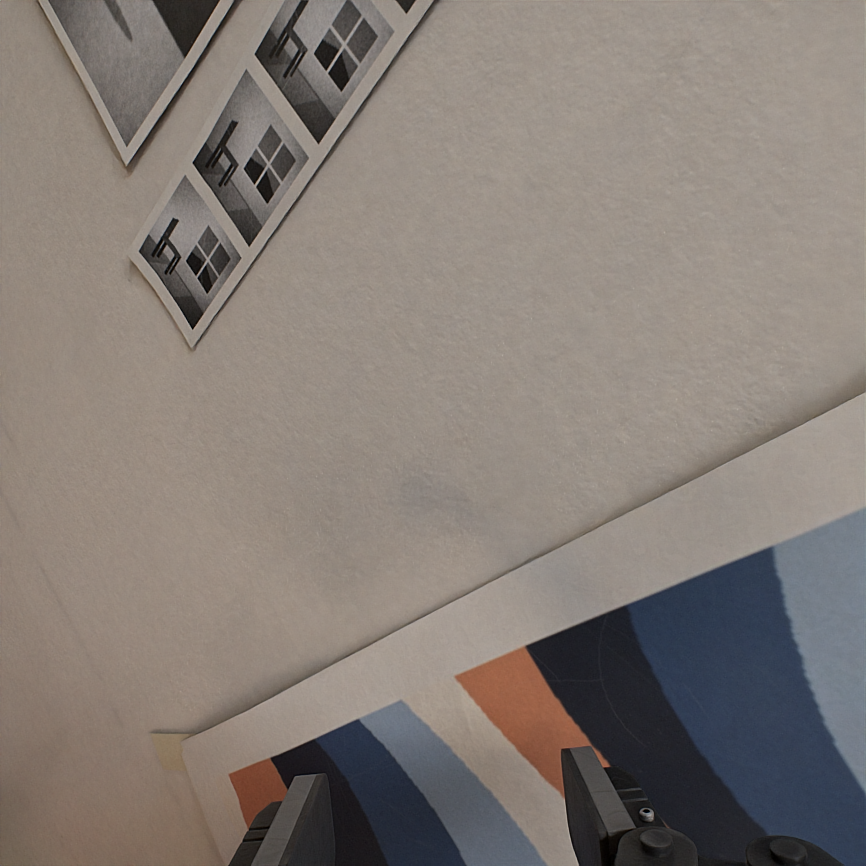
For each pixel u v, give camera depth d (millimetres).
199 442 240
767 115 127
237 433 227
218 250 210
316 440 208
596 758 134
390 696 210
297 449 214
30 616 346
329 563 217
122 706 314
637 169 141
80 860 383
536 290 159
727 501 138
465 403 177
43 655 348
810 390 133
